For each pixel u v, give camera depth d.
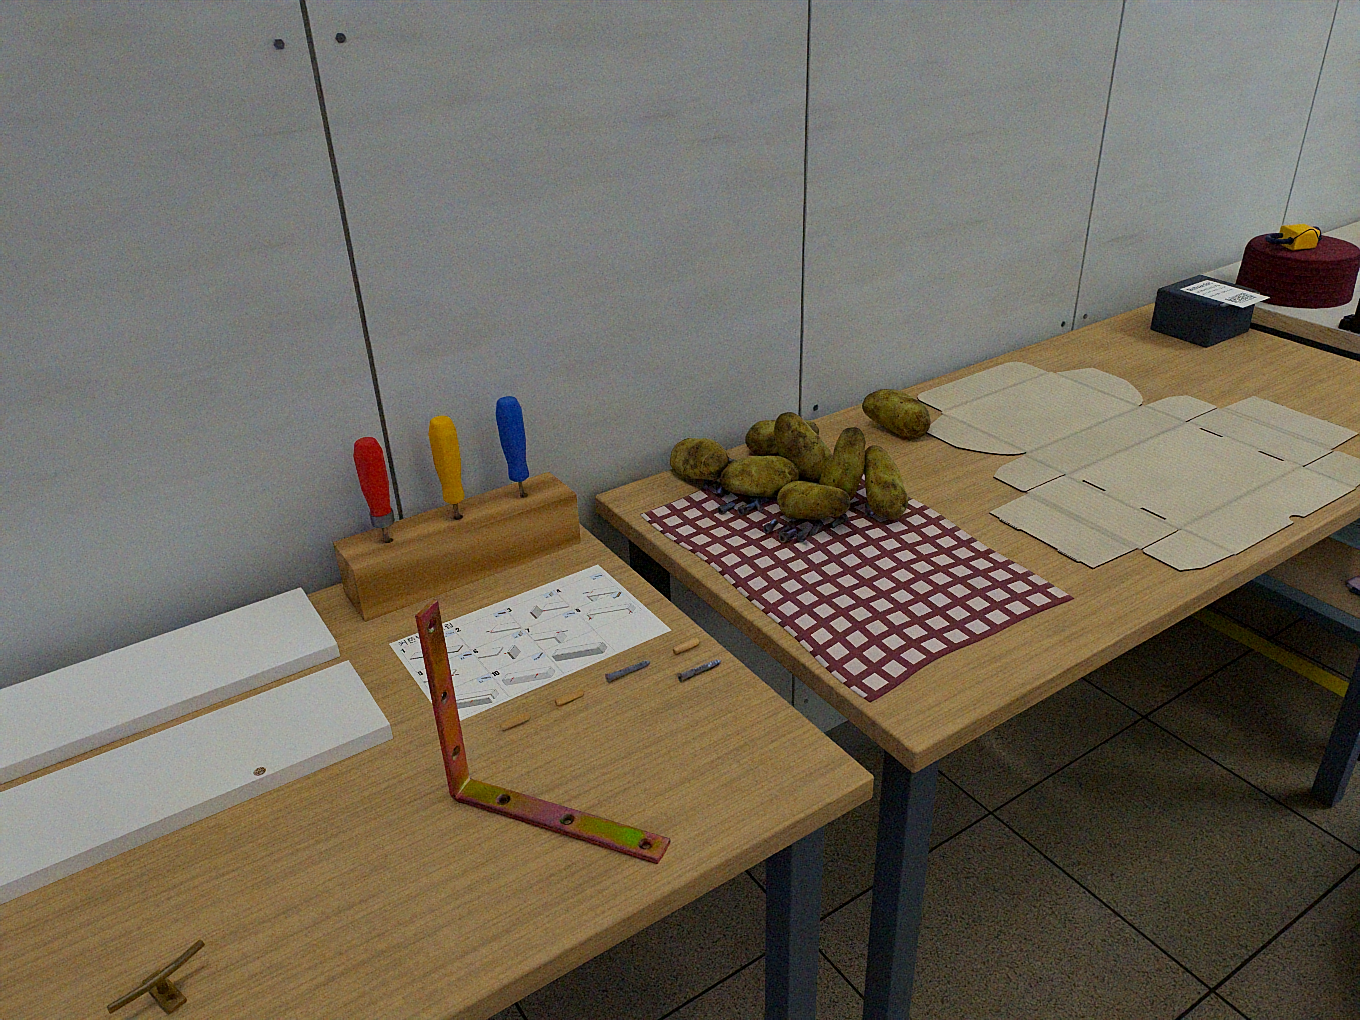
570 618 1.193
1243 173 2.029
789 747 1.006
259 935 0.845
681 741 1.018
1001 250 1.734
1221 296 1.782
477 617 1.200
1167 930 1.729
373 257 1.166
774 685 1.865
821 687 1.099
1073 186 1.769
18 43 0.919
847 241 1.541
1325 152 2.161
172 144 1.015
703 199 1.374
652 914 0.868
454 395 1.289
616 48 1.224
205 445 1.147
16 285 0.991
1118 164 1.811
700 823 0.929
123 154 0.996
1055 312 1.880
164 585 1.184
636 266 1.358
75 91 0.955
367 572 1.176
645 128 1.286
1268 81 1.954
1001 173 1.661
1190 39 1.783
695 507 1.391
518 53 1.164
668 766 0.990
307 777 0.993
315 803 0.965
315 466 1.227
